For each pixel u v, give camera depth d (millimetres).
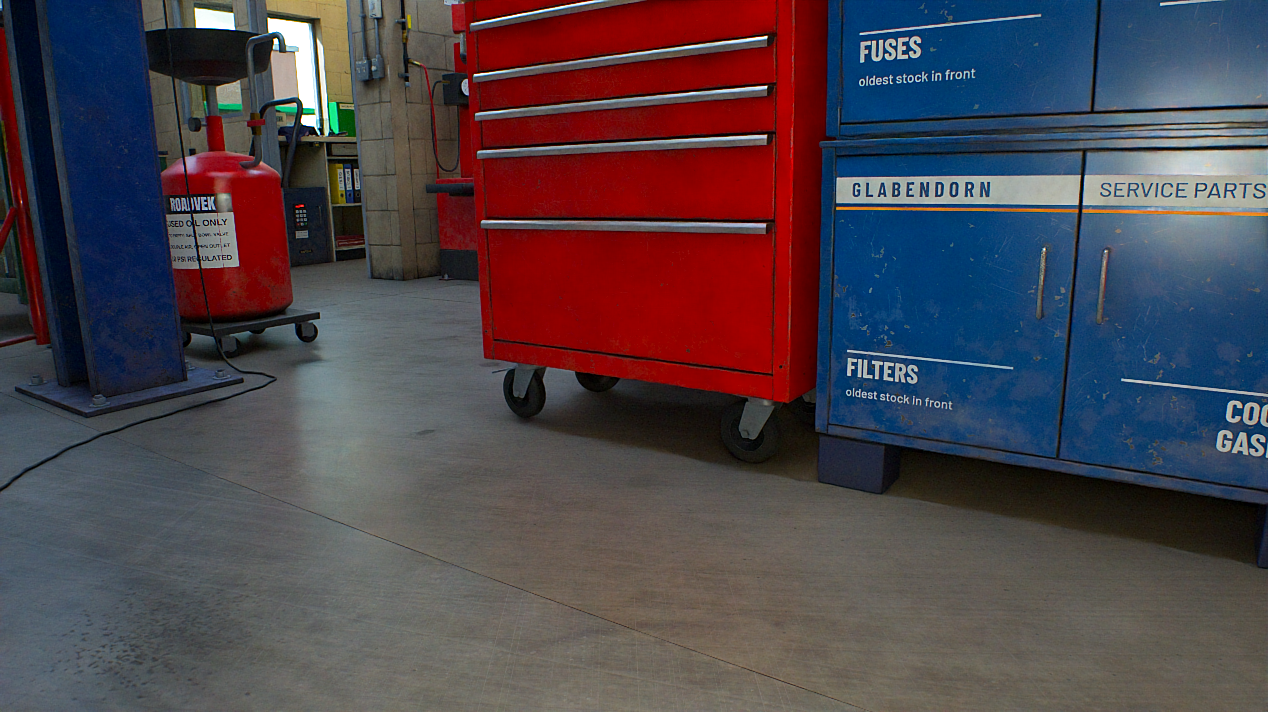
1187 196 1053
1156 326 1103
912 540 1216
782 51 1312
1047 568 1113
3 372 2519
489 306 1807
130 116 2080
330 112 7503
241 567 1172
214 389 2241
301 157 6059
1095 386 1163
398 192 4628
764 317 1425
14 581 1128
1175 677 855
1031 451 1232
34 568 1169
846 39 1277
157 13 5800
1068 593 1044
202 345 2893
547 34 1580
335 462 1622
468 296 3997
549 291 1701
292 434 1813
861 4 1253
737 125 1386
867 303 1340
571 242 1642
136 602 1071
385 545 1241
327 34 7409
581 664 922
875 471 1391
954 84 1197
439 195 4676
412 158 4684
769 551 1195
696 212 1464
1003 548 1179
